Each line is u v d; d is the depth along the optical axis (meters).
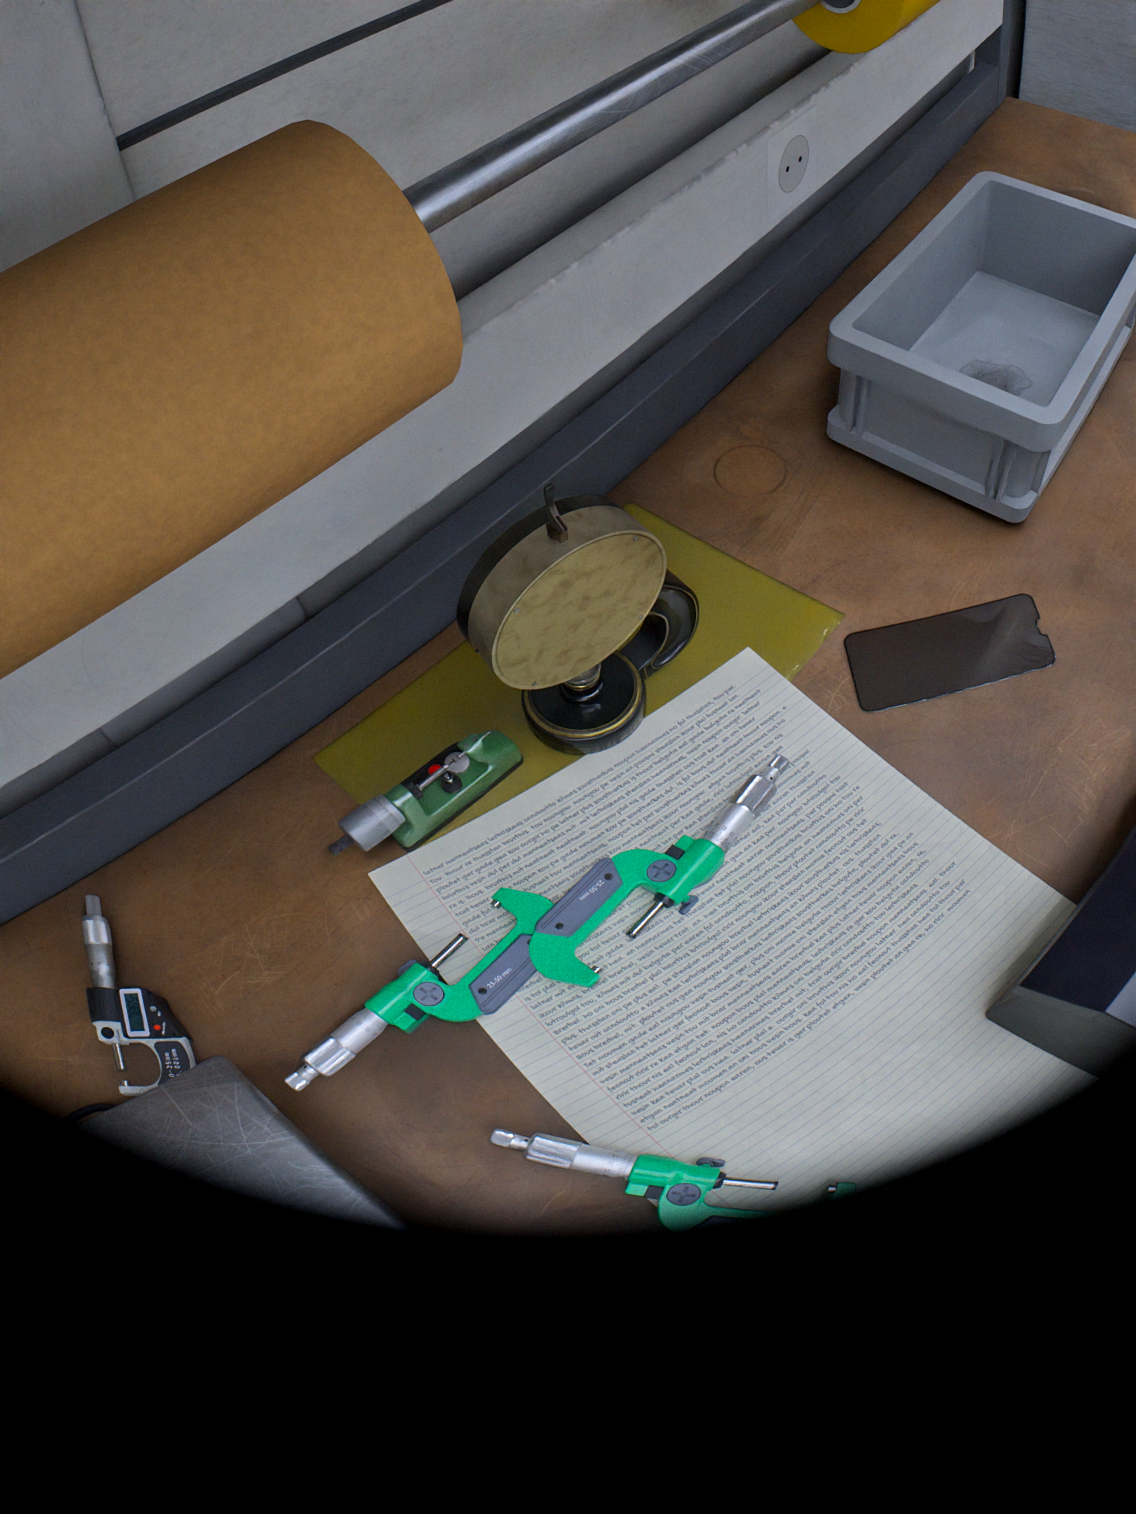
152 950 0.404
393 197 0.345
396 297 0.336
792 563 0.659
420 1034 0.364
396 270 0.337
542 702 0.555
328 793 0.523
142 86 0.454
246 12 0.486
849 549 0.661
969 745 0.492
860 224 0.972
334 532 0.546
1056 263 0.832
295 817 0.506
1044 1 1.317
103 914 0.423
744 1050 0.336
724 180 0.749
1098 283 0.803
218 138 0.494
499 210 0.665
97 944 0.386
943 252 0.813
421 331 0.344
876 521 0.679
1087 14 1.271
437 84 0.595
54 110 0.418
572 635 0.504
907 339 0.809
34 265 0.299
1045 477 0.649
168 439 0.280
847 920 0.402
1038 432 0.586
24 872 0.414
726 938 0.407
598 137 0.721
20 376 0.261
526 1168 0.276
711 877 0.442
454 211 0.414
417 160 0.600
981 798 0.455
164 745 0.496
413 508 0.591
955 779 0.473
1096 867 0.382
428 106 0.595
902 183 1.033
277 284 0.312
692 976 0.387
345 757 0.549
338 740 0.561
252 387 0.300
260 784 0.529
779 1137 0.276
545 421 0.769
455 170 0.418
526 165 0.437
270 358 0.304
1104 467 0.672
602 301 0.675
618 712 0.542
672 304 0.743
